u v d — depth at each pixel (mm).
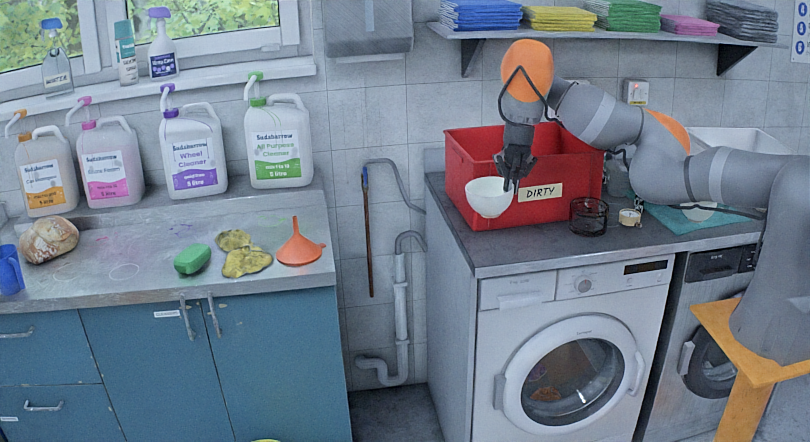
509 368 1752
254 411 1722
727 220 1715
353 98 1970
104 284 1502
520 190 1674
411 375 2492
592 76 2059
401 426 2291
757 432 2068
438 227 1954
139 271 1560
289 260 1570
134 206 1823
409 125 2040
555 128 1931
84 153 1729
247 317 1582
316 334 1637
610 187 1957
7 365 1531
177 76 1884
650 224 1711
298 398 1723
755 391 1346
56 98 1810
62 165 1743
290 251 1578
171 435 1721
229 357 1628
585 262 1580
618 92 2099
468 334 1674
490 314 1684
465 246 1632
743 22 1779
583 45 2005
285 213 1852
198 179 1829
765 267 1227
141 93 1813
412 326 2387
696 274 1731
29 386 1573
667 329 1851
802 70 2171
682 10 1993
